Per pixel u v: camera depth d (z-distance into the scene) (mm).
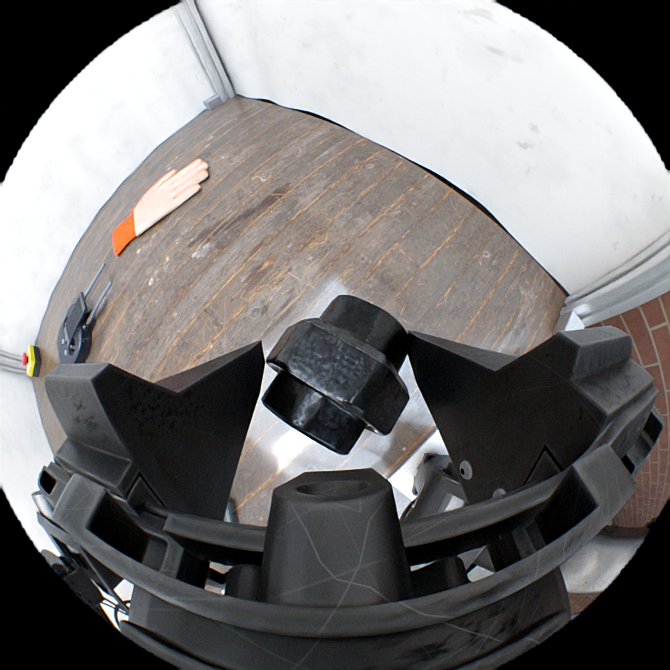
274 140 406
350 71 253
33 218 221
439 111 243
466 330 317
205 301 353
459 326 318
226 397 75
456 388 71
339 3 102
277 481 302
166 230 388
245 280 353
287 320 337
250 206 376
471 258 333
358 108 328
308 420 87
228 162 405
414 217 350
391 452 298
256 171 391
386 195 360
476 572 781
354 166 376
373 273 339
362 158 378
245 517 294
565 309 293
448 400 76
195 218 385
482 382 58
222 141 424
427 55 158
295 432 312
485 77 144
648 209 76
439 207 351
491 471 54
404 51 169
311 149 391
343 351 89
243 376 87
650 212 75
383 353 99
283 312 340
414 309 327
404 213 352
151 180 429
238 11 126
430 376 87
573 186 174
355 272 341
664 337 183
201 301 353
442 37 115
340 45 203
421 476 254
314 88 340
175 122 437
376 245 346
